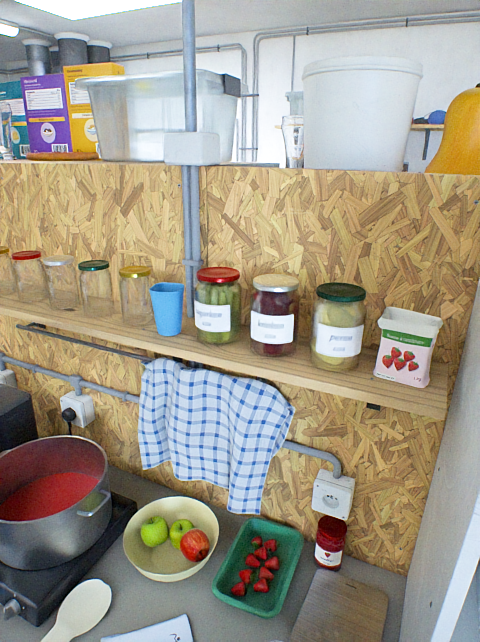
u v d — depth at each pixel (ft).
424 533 2.603
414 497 2.941
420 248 2.379
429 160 8.413
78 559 3.071
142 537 3.315
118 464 4.289
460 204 2.218
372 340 2.686
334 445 3.081
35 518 3.296
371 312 2.627
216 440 3.372
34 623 2.760
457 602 1.430
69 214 3.423
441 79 7.858
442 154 2.527
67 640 2.697
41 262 3.761
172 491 4.010
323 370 2.423
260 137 9.711
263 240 2.774
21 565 2.944
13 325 4.259
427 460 2.803
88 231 3.397
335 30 8.263
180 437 3.378
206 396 3.239
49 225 3.563
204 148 2.630
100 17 8.086
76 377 4.007
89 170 3.186
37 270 3.820
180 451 3.449
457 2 6.911
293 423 3.171
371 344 2.698
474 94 2.357
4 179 3.612
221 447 3.381
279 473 3.400
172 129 10.581
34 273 3.852
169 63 10.025
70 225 3.459
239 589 3.011
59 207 3.445
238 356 2.575
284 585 2.980
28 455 3.579
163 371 3.336
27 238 3.735
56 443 3.661
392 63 2.655
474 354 1.947
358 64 2.664
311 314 2.806
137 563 3.180
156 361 3.328
